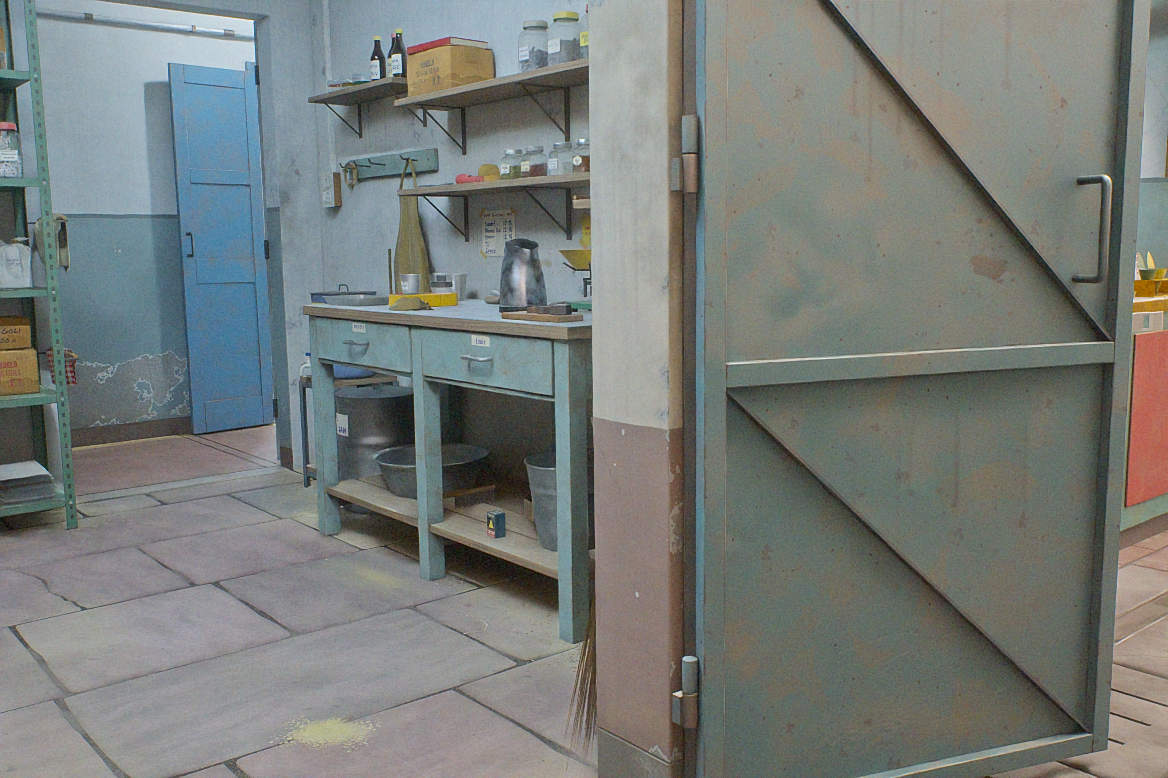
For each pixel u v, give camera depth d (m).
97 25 5.626
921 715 1.992
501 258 3.964
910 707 1.981
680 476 1.794
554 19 3.356
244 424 6.260
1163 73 4.783
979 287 1.914
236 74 6.038
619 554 1.897
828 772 1.935
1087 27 1.923
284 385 5.086
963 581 1.986
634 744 1.918
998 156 1.893
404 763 2.194
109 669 2.709
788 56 1.727
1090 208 1.978
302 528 4.042
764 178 1.740
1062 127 1.932
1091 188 1.973
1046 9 1.888
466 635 2.923
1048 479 2.025
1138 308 3.439
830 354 1.825
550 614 3.063
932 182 1.852
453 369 3.137
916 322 1.877
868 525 1.876
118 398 5.878
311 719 2.405
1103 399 2.042
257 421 6.319
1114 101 1.965
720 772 1.827
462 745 2.269
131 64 5.753
